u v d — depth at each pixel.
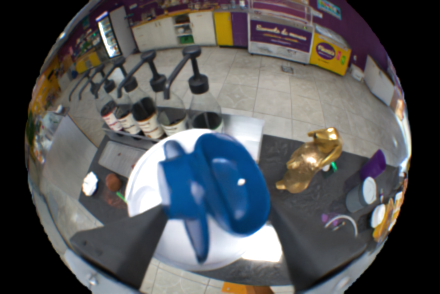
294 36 1.909
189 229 0.105
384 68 1.282
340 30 1.654
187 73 2.396
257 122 0.443
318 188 0.415
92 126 2.074
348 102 1.839
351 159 0.442
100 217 0.418
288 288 0.817
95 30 2.504
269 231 0.375
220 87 2.119
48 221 0.749
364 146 1.428
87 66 3.673
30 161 1.173
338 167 0.438
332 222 0.349
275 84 2.078
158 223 0.088
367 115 1.682
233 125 0.484
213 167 0.149
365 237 0.262
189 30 2.660
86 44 2.998
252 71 2.274
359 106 1.790
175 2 2.178
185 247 0.106
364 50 1.567
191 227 0.101
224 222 0.103
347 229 0.318
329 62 2.053
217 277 0.318
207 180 0.119
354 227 0.311
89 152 1.406
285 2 1.780
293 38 1.951
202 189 0.084
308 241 0.056
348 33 1.551
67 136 1.034
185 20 2.385
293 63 2.387
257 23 1.940
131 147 0.538
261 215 0.109
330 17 1.517
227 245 0.102
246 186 0.135
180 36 2.865
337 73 2.263
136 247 0.056
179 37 2.845
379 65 1.364
